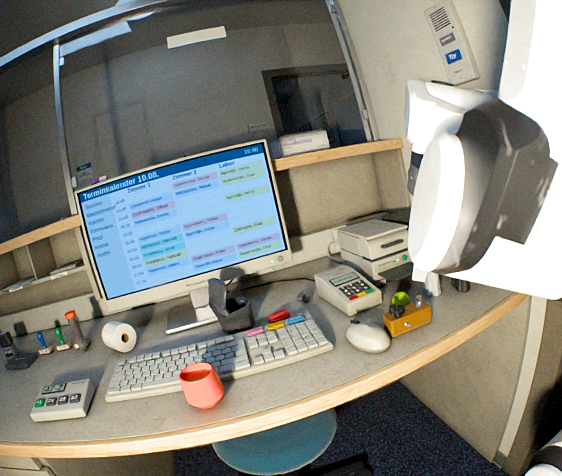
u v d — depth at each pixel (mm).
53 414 416
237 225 853
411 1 673
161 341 737
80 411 432
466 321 501
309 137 1128
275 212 876
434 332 507
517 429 626
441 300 611
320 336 577
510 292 531
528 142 78
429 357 468
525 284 133
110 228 761
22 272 959
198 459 1137
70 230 994
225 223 844
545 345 535
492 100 106
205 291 889
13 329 921
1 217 2290
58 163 2393
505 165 87
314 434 655
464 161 127
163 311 955
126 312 1012
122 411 458
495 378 722
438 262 144
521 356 617
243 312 696
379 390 1376
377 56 958
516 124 84
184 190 804
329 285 734
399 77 893
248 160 839
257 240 872
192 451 1193
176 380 518
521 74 80
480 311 514
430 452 894
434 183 143
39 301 990
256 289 984
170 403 476
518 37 77
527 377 607
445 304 589
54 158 2375
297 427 690
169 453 1114
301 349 552
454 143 134
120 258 778
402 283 758
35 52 792
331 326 644
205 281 849
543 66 66
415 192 192
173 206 801
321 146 1143
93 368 630
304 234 1161
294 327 628
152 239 796
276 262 896
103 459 602
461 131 134
